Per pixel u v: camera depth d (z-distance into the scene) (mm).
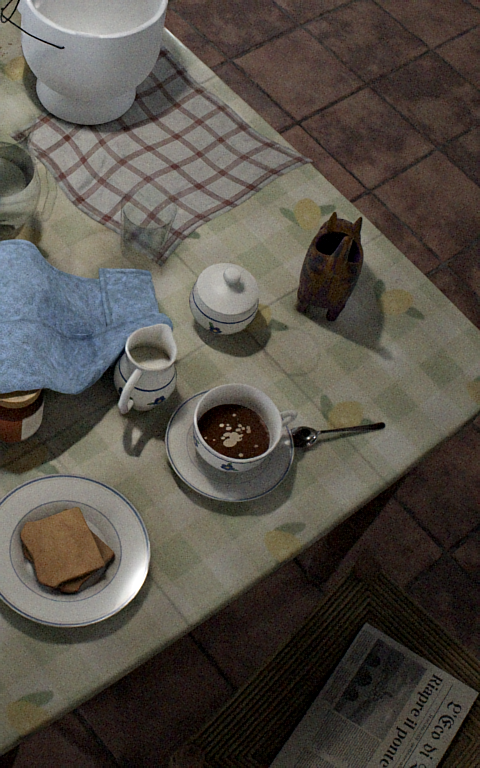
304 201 1678
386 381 1498
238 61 2957
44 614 1272
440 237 2639
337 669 1568
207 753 1498
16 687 1236
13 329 1391
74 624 1264
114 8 1771
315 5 3109
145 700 1971
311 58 2979
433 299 1581
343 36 3039
